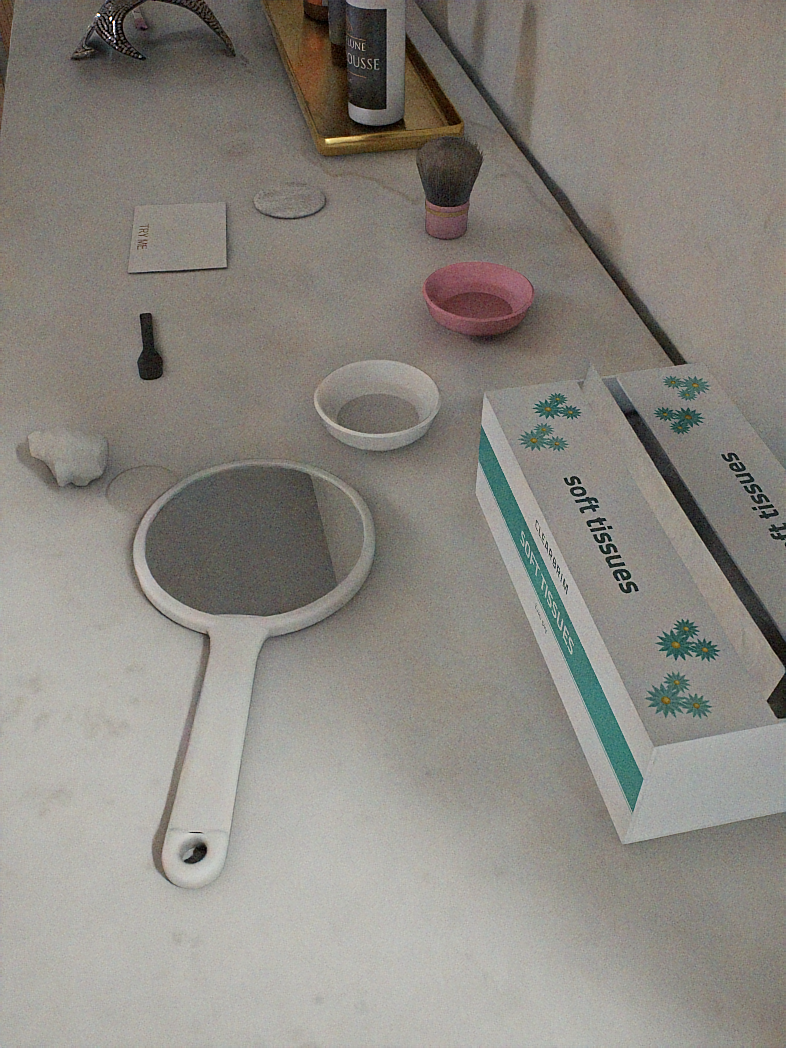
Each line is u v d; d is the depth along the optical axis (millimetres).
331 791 431
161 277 729
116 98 956
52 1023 365
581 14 752
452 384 639
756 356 583
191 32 1082
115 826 419
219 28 1042
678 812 405
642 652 397
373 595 511
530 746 448
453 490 568
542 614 475
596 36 732
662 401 512
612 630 405
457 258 751
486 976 377
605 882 403
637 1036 363
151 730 453
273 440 599
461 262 705
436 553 533
